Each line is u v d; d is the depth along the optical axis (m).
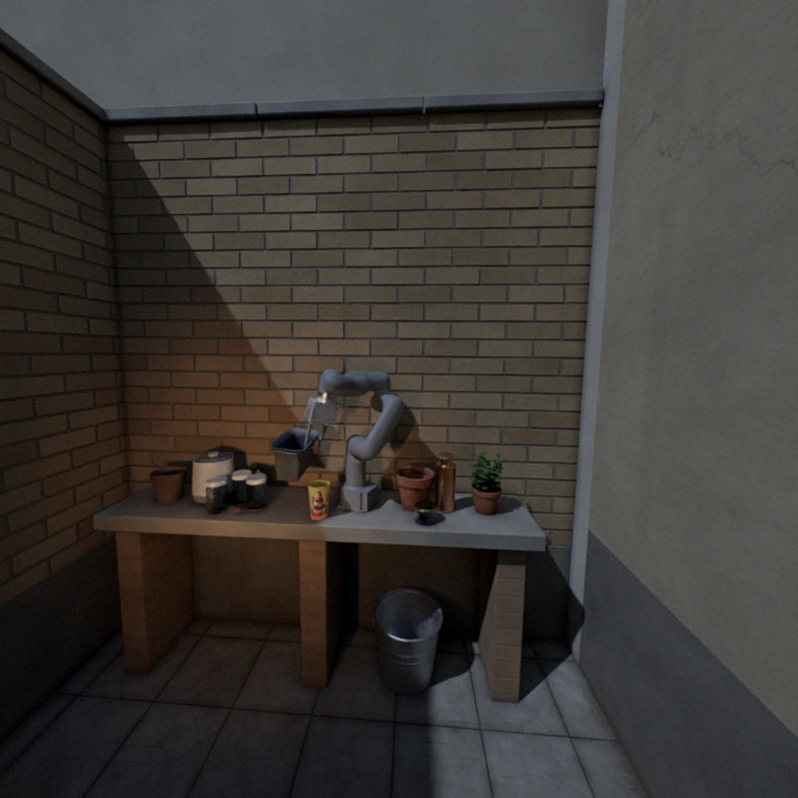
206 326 1.527
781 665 0.657
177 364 1.554
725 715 0.770
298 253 1.467
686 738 0.876
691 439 0.876
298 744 1.136
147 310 1.538
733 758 0.750
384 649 1.310
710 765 0.806
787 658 0.647
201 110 1.411
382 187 1.416
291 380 1.524
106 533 1.514
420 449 1.515
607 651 1.227
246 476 1.358
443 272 1.432
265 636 1.565
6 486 1.135
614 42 1.246
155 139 1.460
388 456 1.527
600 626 1.274
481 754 1.113
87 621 1.429
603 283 1.292
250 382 1.538
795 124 0.648
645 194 1.066
